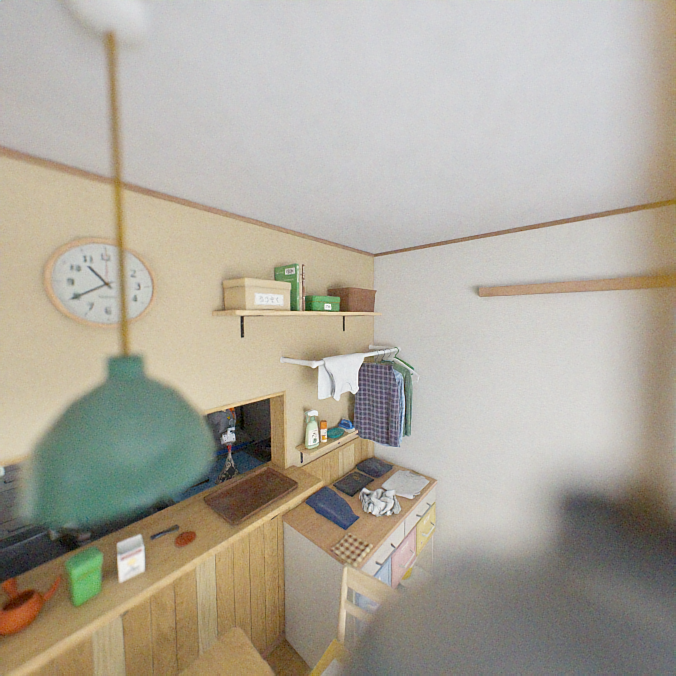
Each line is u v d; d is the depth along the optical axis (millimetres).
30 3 454
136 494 388
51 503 360
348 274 2042
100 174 991
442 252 1913
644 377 81
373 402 1904
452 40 521
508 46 533
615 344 1381
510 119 731
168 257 1168
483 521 1818
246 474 1602
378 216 1425
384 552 1479
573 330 1483
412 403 2110
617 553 111
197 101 662
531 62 567
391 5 461
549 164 949
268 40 518
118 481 381
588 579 76
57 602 885
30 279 882
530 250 1590
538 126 758
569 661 79
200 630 1308
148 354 1125
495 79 607
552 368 1548
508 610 97
